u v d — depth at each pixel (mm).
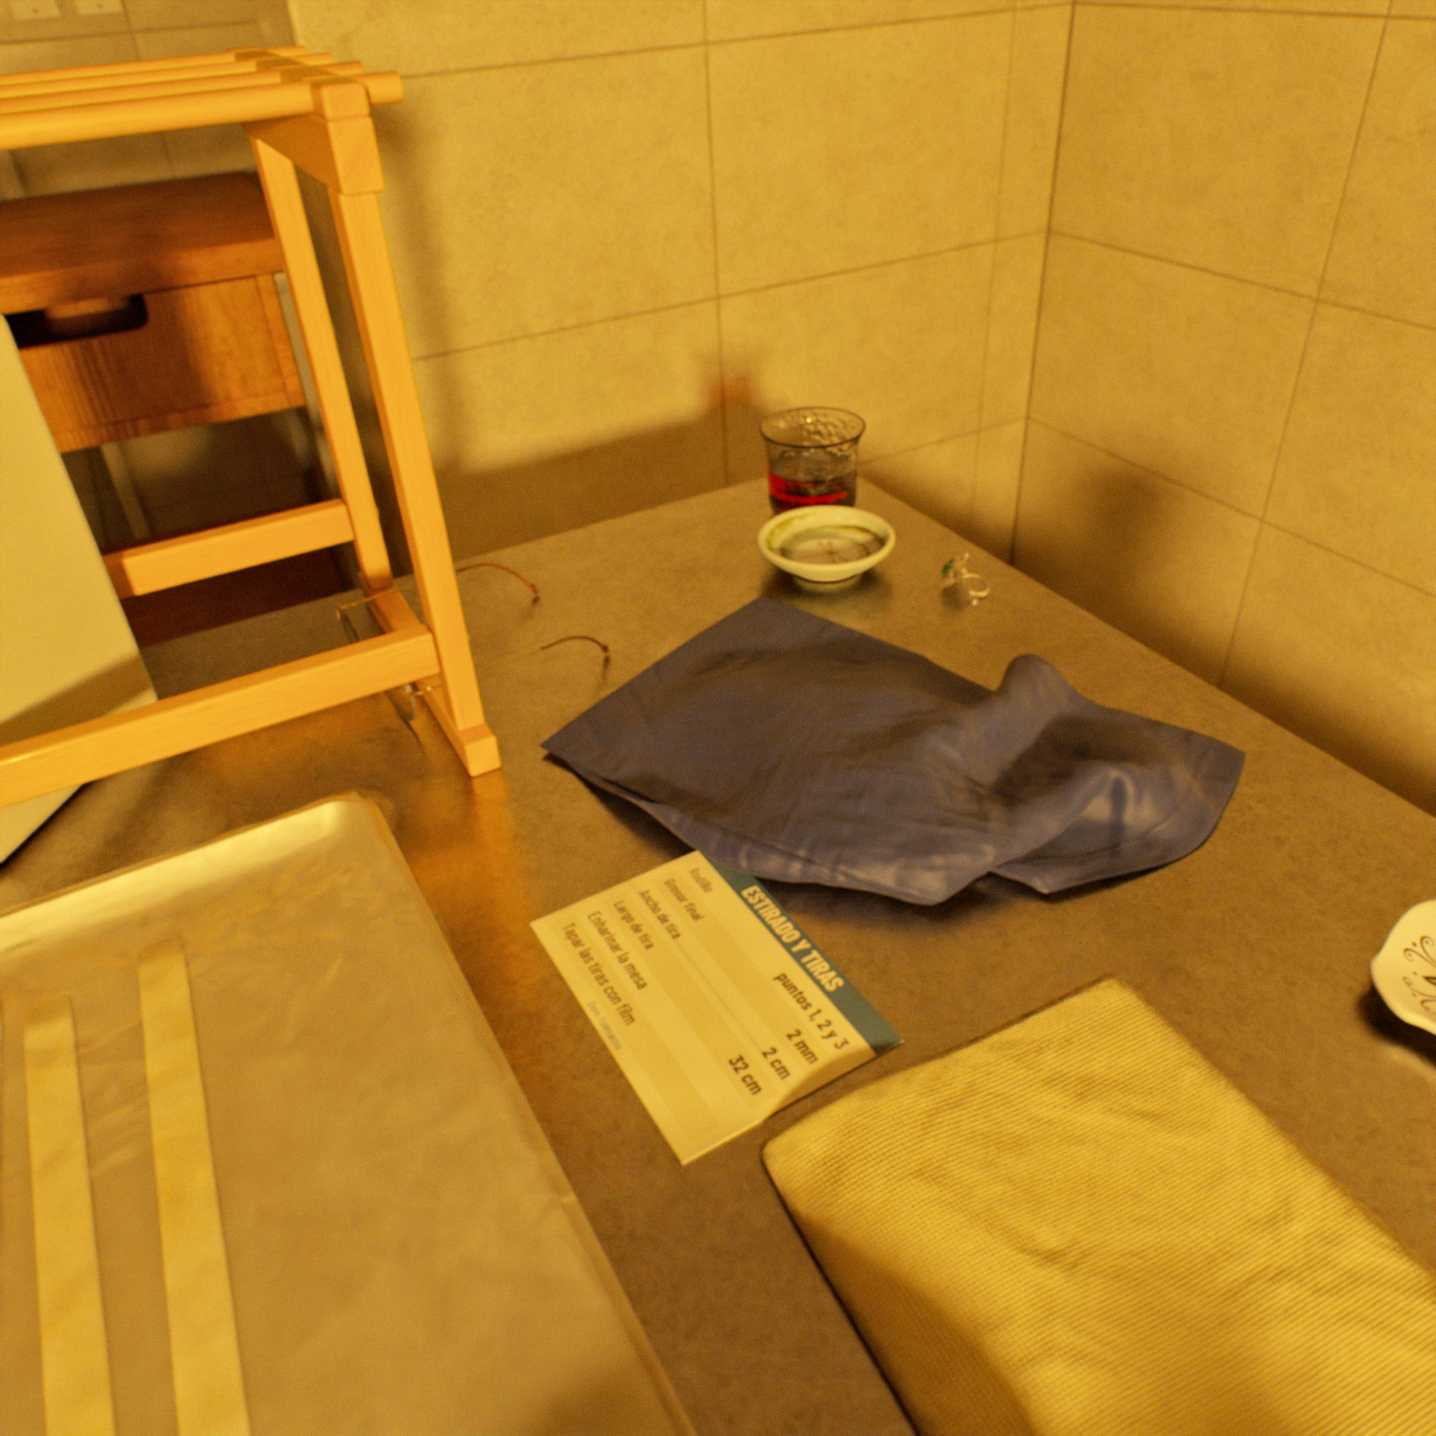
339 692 587
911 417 1708
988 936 517
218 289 1255
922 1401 352
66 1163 438
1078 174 1577
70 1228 415
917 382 1681
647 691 687
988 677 687
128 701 666
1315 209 1293
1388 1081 445
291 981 511
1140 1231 394
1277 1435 339
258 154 618
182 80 487
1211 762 607
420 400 1340
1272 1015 473
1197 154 1404
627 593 795
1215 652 1627
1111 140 1510
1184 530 1608
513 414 1404
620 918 536
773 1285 391
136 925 544
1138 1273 381
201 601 1646
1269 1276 379
